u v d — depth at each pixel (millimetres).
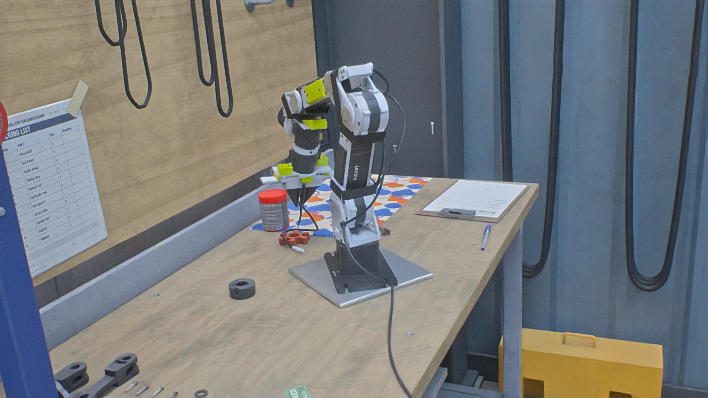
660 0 2041
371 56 2324
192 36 1628
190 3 1613
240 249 1704
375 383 1101
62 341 1299
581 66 2188
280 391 1097
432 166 2354
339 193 1425
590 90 2198
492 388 2613
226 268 1594
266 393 1094
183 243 1612
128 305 1439
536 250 2436
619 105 2175
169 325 1340
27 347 771
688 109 1974
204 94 1684
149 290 1505
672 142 2145
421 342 1214
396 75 2308
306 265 1554
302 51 2119
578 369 2283
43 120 1248
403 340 1225
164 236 1980
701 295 2250
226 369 1171
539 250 2431
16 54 1192
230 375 1152
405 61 2280
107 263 1781
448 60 2166
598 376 2264
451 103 2227
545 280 2456
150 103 1510
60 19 1273
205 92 1688
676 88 2095
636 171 2208
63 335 1300
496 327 2590
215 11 1703
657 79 2109
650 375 2196
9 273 743
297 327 1297
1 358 775
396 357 1172
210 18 1549
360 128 1309
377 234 1468
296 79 2097
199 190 1691
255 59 1882
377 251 1461
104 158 1396
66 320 1305
